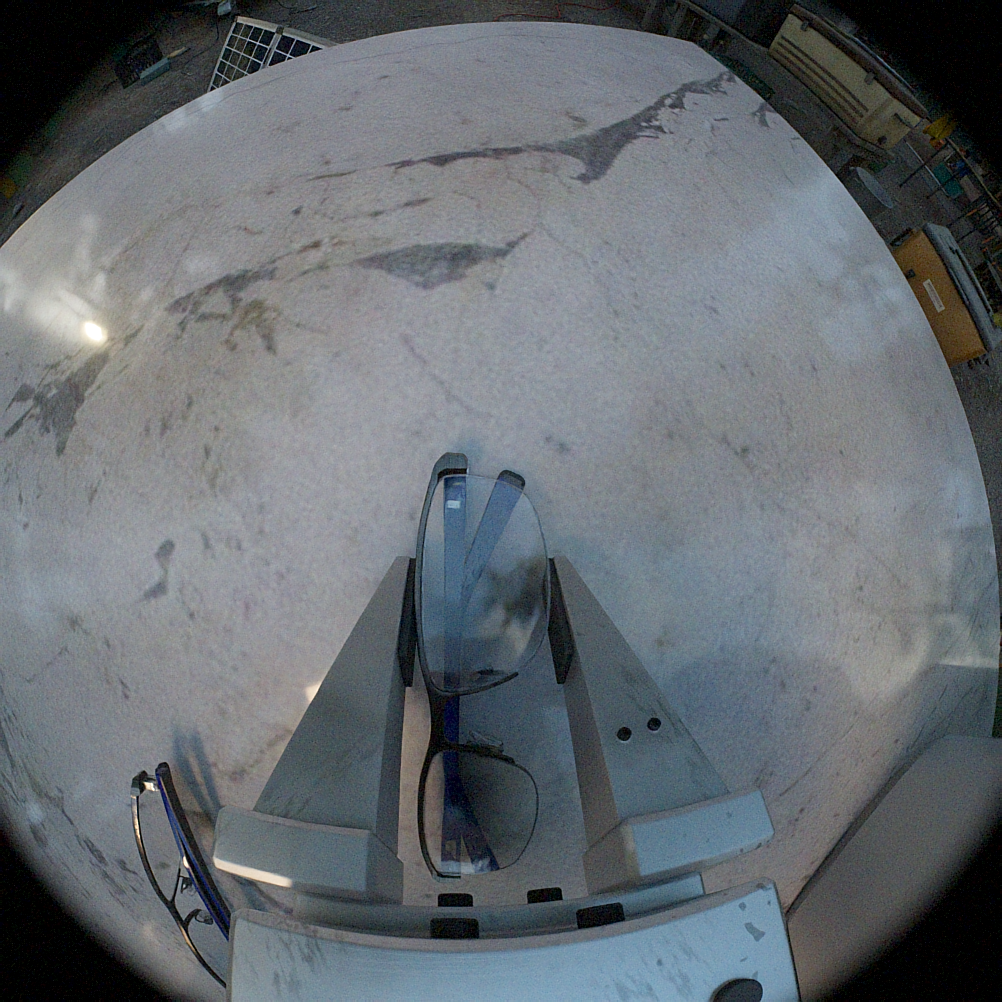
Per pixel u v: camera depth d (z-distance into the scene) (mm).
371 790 58
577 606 100
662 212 156
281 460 126
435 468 112
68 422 118
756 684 132
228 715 113
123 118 1012
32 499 111
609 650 88
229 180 139
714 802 53
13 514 108
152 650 113
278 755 113
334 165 144
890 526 148
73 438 118
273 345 131
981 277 996
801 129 1401
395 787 72
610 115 166
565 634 94
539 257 145
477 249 143
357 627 90
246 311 132
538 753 122
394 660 84
